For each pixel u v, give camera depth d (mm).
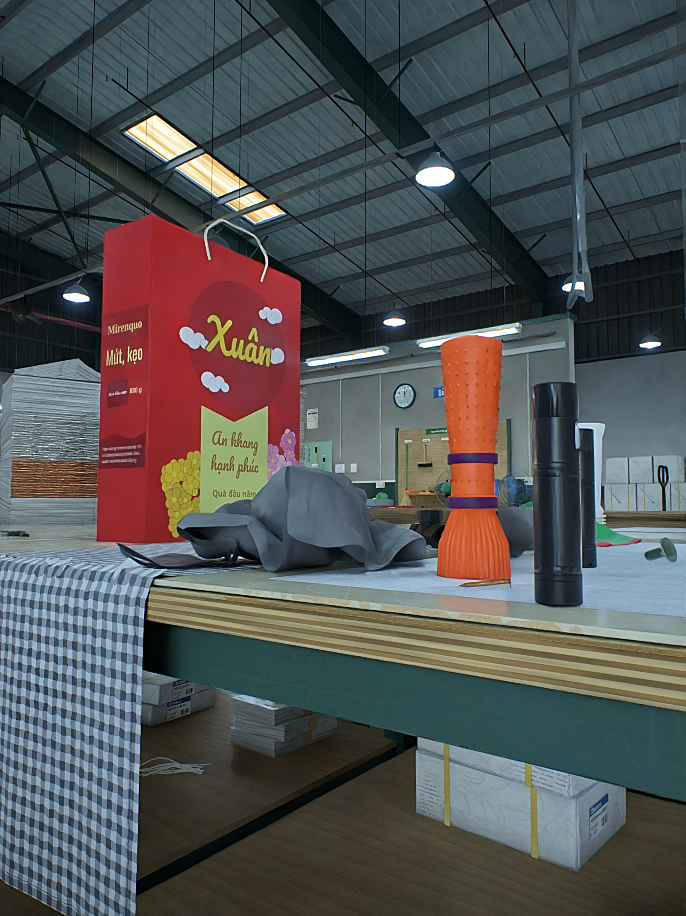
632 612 330
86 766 498
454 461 491
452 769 1332
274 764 1646
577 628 295
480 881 1135
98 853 481
